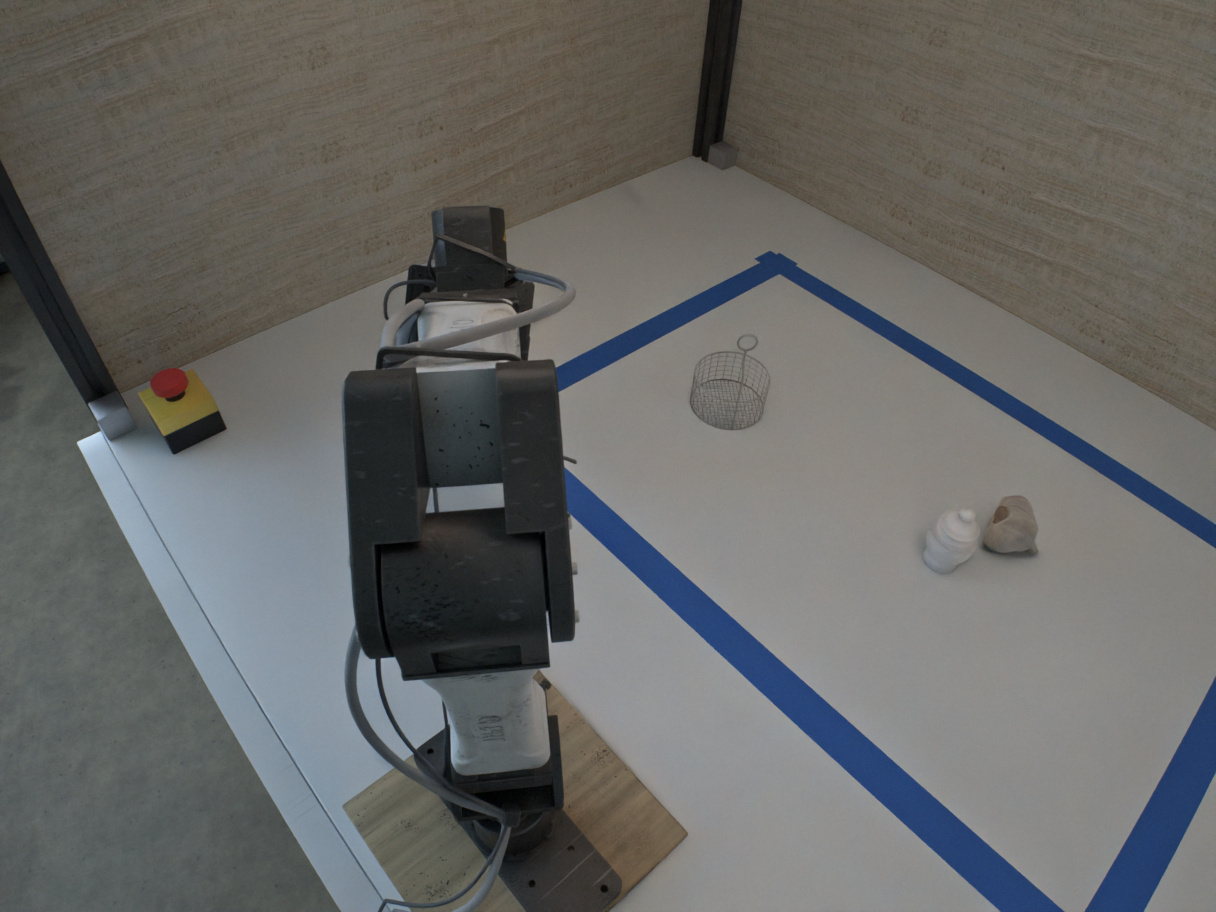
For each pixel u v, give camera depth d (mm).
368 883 596
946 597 807
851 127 1229
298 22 852
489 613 319
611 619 773
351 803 627
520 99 1129
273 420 938
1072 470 945
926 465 939
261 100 875
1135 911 594
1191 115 864
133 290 897
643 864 607
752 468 922
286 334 1052
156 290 917
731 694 723
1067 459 958
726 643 760
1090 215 1013
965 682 739
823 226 1315
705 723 702
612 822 629
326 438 922
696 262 1217
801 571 823
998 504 900
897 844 632
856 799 658
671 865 615
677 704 713
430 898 581
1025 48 973
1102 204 994
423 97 1019
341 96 940
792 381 1033
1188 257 941
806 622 780
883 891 606
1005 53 996
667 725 699
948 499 902
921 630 778
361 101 962
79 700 1431
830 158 1288
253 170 918
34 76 704
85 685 1453
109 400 898
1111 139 947
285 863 1261
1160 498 918
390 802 630
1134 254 992
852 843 632
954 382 1049
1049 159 1019
